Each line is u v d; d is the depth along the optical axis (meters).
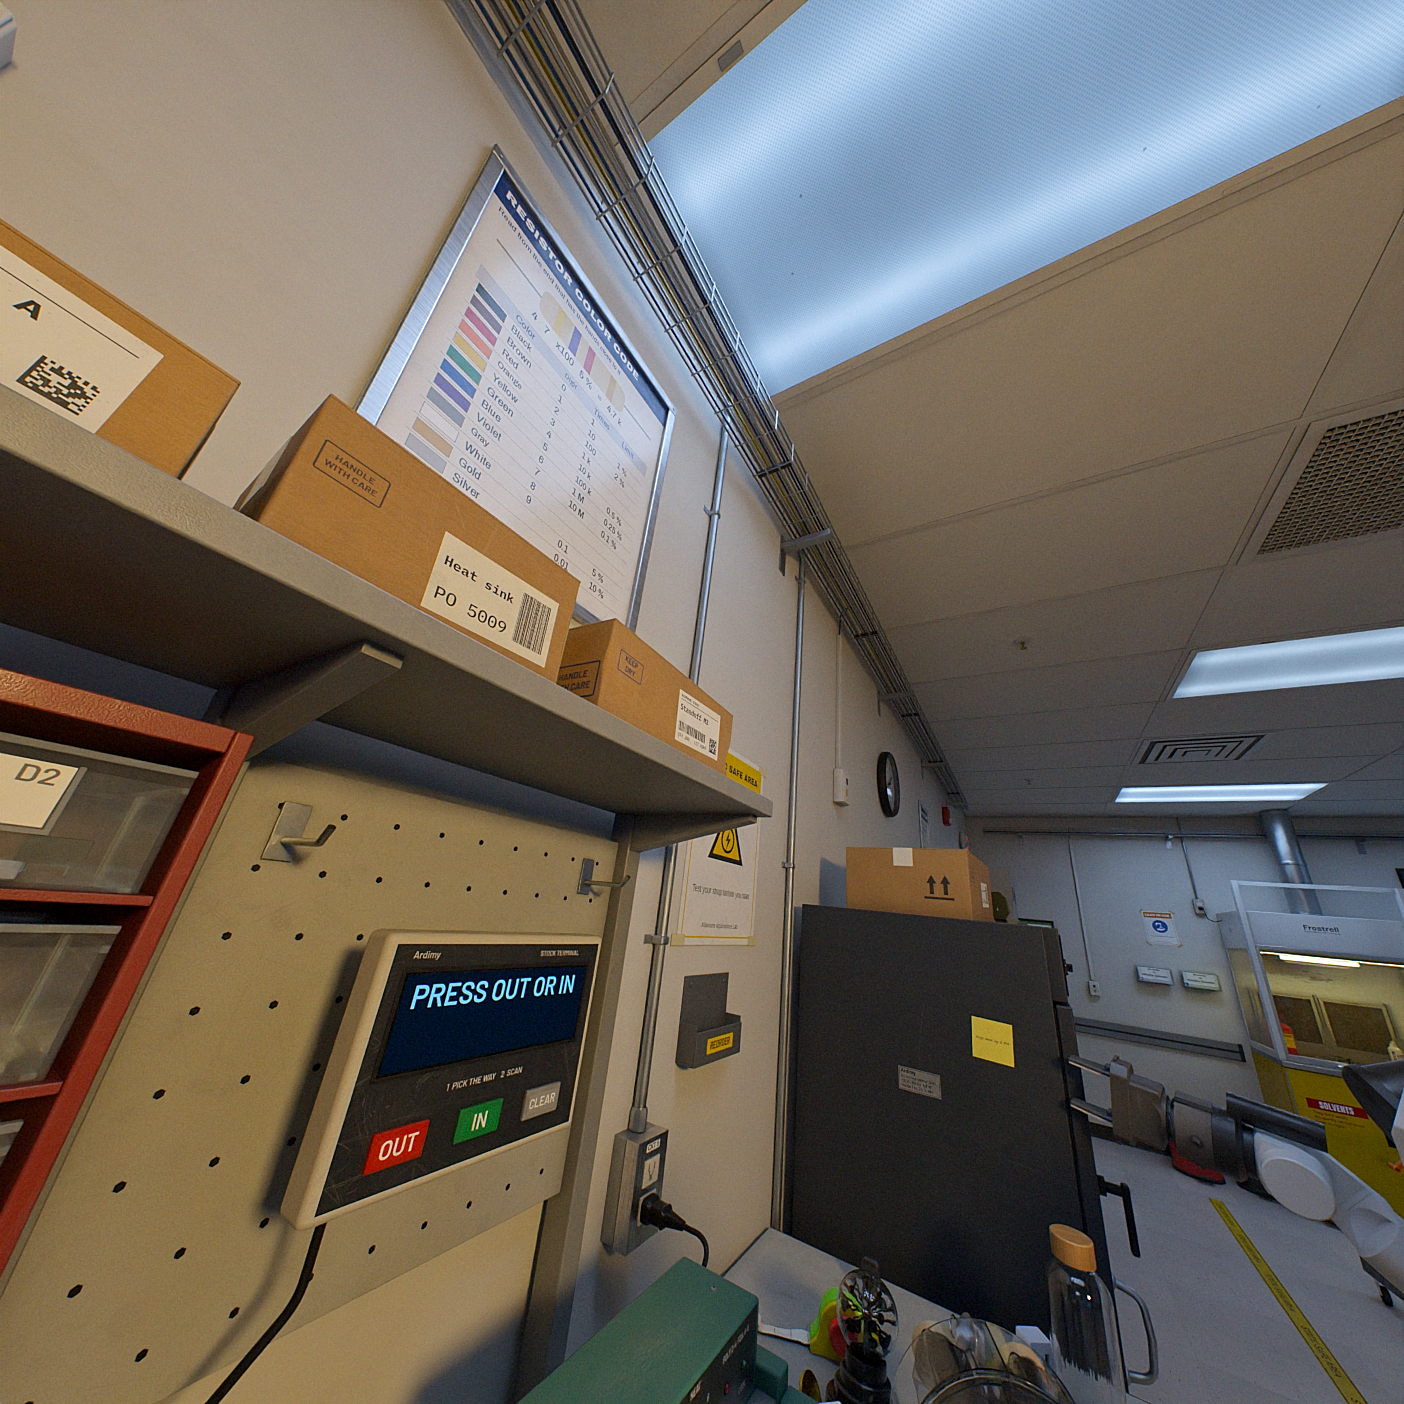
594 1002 0.646
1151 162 0.849
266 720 0.319
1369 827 4.106
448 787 0.546
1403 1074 0.628
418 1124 0.359
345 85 0.535
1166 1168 3.773
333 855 0.423
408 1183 0.352
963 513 1.595
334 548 0.283
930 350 1.162
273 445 0.444
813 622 1.714
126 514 0.191
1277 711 2.606
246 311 0.438
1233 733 2.898
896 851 1.279
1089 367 1.161
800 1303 0.810
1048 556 1.738
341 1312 0.417
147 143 0.395
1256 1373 1.956
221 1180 0.346
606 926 0.681
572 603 0.431
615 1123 0.698
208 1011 0.350
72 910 0.274
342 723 0.436
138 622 0.282
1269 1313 2.306
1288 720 2.687
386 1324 0.443
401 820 0.473
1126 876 4.772
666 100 0.838
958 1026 1.011
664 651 0.929
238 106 0.450
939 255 0.995
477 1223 0.492
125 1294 0.306
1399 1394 1.932
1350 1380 1.972
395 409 0.538
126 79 0.389
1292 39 0.723
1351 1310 2.390
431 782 0.531
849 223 0.964
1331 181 0.850
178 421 0.236
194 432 0.240
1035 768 3.852
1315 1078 3.391
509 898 0.562
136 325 0.228
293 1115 0.383
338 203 0.516
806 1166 1.055
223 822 0.367
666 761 0.461
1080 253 0.967
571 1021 0.487
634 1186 0.656
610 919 0.682
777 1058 1.133
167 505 0.196
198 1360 0.328
